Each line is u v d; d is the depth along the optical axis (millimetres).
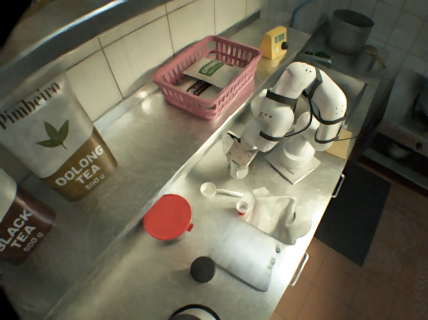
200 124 561
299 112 1213
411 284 1532
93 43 426
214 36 662
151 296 762
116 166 488
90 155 407
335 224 1798
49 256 376
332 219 1824
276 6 1006
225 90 520
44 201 435
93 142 400
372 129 2150
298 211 919
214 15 693
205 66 594
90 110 500
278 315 1443
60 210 426
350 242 1719
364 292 1516
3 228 307
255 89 641
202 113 553
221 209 950
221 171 1055
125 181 467
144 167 488
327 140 755
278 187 1014
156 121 564
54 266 367
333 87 634
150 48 557
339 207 1881
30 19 173
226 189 1003
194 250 856
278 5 1017
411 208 1885
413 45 1619
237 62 715
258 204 934
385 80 1961
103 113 529
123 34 473
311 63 1600
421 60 1656
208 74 579
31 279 350
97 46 437
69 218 418
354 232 1764
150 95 619
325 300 1493
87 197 444
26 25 165
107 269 804
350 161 2152
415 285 1526
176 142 528
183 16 591
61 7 179
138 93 585
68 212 425
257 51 623
